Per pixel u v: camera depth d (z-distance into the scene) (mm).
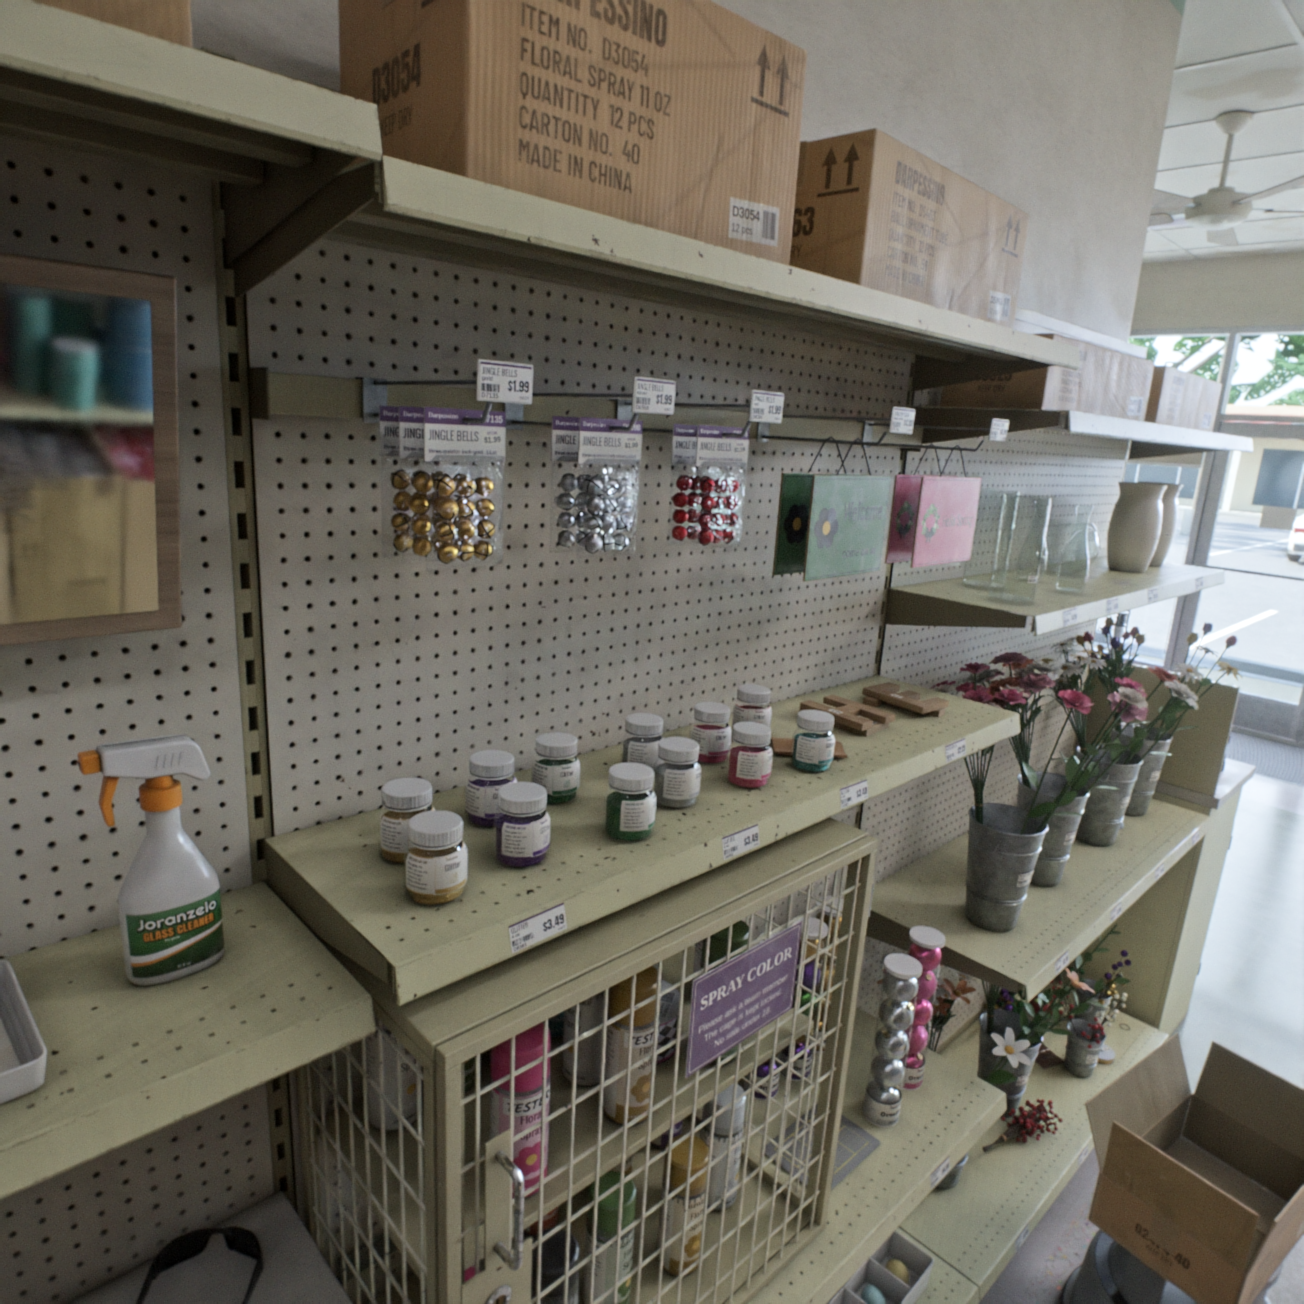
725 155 855
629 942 924
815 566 1179
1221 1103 1869
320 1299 930
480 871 911
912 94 1557
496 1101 948
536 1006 816
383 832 906
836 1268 1305
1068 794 1764
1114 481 2462
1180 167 4140
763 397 943
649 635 1299
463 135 680
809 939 1629
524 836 906
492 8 669
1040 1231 2096
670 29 780
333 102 560
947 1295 1763
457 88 678
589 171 758
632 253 747
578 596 1188
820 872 1113
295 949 843
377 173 641
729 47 829
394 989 754
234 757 911
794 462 1447
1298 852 4262
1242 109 3405
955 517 1427
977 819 1838
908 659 1858
